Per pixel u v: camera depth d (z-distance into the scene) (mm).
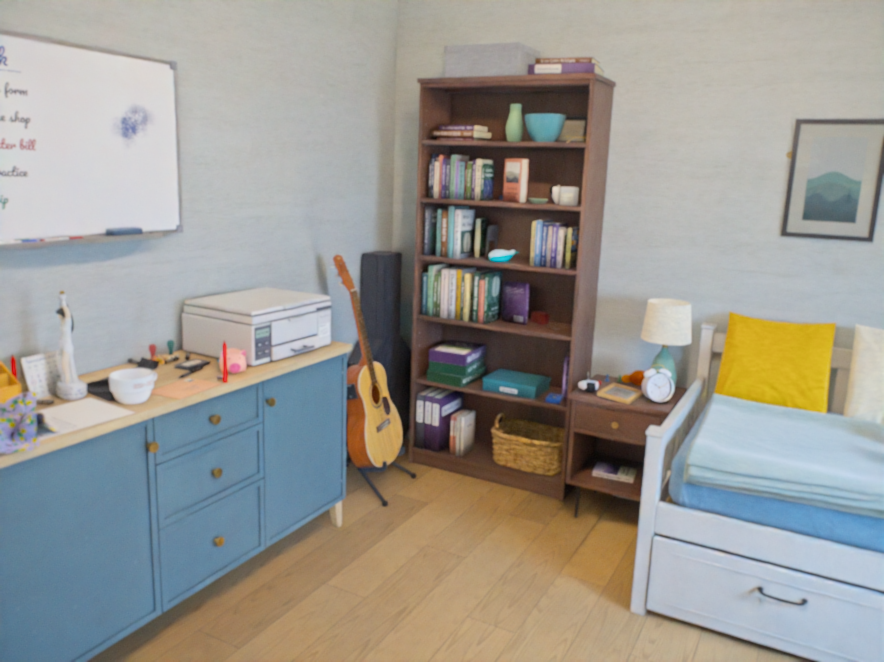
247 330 2536
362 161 3661
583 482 3187
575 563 2879
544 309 3620
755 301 3178
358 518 3183
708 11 3079
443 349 3656
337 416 2957
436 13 3664
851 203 2939
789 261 3088
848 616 2222
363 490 3462
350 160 3571
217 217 2852
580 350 3360
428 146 3535
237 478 2478
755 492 2330
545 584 2723
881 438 2648
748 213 3133
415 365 3702
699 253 3255
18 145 2119
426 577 2741
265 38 2957
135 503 2108
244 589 2619
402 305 4044
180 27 2582
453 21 3628
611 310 3488
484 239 3672
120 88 2389
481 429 3903
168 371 2465
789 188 3029
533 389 3439
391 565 2815
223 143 2830
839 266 3003
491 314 3528
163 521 2201
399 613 2512
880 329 2894
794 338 2982
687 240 3270
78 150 2286
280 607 2521
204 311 2630
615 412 3057
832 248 3004
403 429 4054
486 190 3421
